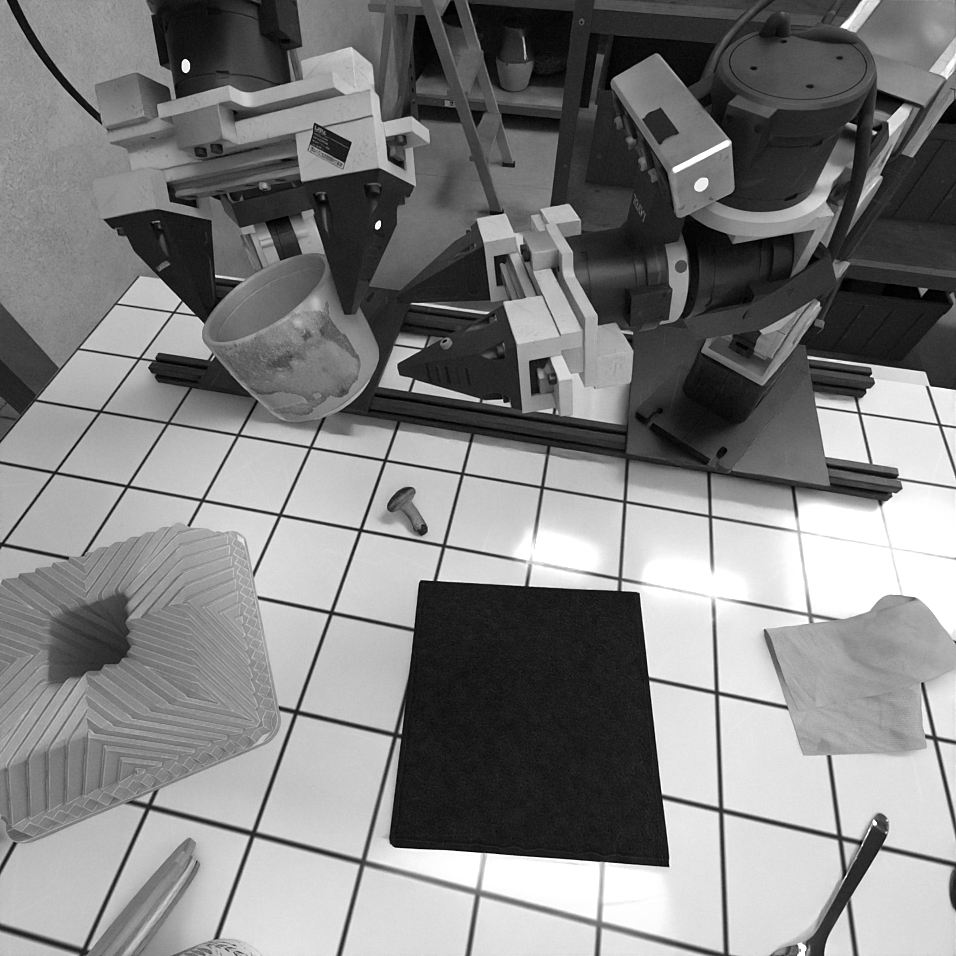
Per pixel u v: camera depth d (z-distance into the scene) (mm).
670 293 290
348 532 625
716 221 265
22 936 432
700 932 432
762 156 238
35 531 627
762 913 438
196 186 299
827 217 268
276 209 562
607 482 660
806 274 289
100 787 467
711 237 293
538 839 460
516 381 265
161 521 633
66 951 427
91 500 649
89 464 677
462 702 519
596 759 492
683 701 525
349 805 479
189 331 806
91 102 1128
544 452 685
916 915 437
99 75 1135
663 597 581
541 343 251
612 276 294
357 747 504
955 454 681
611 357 277
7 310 1037
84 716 426
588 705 517
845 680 531
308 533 624
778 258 292
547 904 441
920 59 328
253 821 473
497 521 632
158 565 498
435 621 562
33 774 424
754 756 499
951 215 1338
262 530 627
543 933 432
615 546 614
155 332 805
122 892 447
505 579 593
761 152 234
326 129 250
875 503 643
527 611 567
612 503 644
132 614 470
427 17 1847
